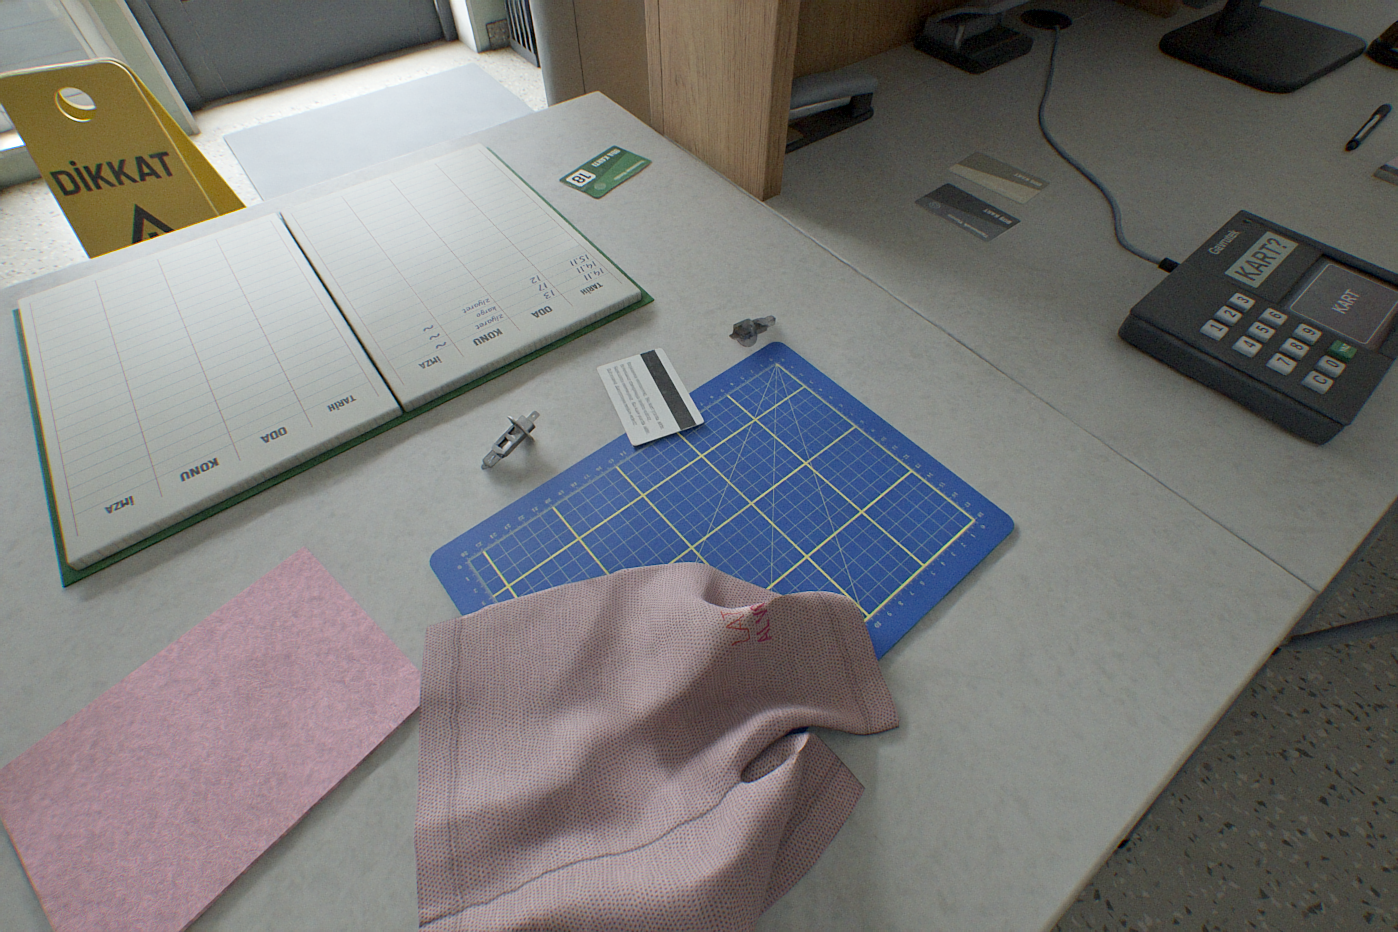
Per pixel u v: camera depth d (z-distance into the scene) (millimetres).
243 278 566
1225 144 721
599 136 735
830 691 359
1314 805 999
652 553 414
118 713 355
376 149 2163
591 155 710
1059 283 578
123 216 1305
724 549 416
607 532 423
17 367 518
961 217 637
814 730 352
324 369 499
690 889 278
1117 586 402
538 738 343
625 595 394
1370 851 962
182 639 380
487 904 296
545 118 760
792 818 323
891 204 653
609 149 715
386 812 329
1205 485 448
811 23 766
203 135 2235
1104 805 330
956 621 389
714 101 640
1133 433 475
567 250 588
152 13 2119
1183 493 444
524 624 383
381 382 491
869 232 624
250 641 379
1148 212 643
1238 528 427
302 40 2420
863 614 389
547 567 408
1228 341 487
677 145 725
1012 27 915
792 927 300
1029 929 300
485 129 745
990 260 598
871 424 478
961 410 489
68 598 399
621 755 338
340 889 309
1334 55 825
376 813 329
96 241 1310
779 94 580
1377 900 926
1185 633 384
